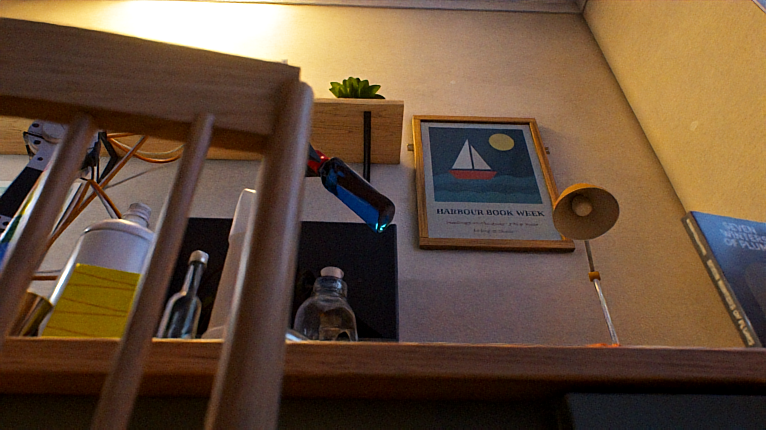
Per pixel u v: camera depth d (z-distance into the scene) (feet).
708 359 1.212
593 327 3.691
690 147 4.452
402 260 4.032
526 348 1.215
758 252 1.677
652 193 4.633
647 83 5.185
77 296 1.459
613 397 1.168
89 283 1.495
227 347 0.726
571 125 5.258
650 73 5.132
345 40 6.220
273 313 0.757
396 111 4.267
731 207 3.924
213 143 0.977
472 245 4.077
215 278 3.280
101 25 6.255
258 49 6.016
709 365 1.202
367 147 4.419
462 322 3.680
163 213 0.829
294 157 0.928
